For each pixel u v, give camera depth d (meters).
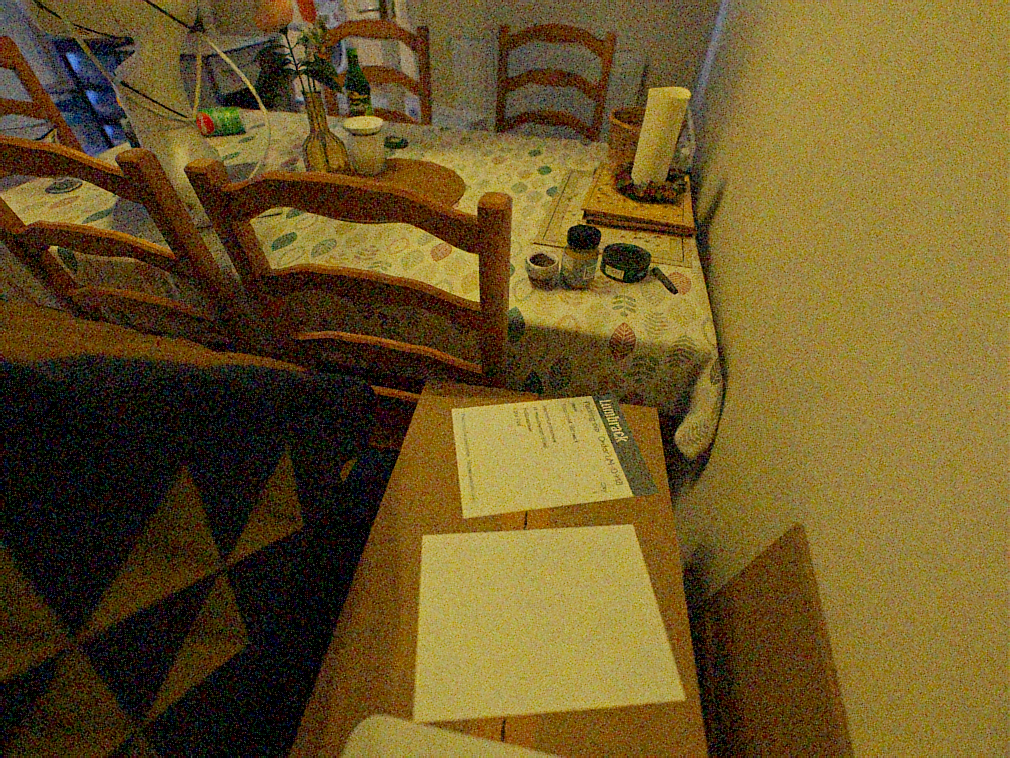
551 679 0.347
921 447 0.292
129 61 0.759
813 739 0.320
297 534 0.381
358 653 0.356
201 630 0.321
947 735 0.231
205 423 0.259
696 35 1.882
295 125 1.347
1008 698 0.206
